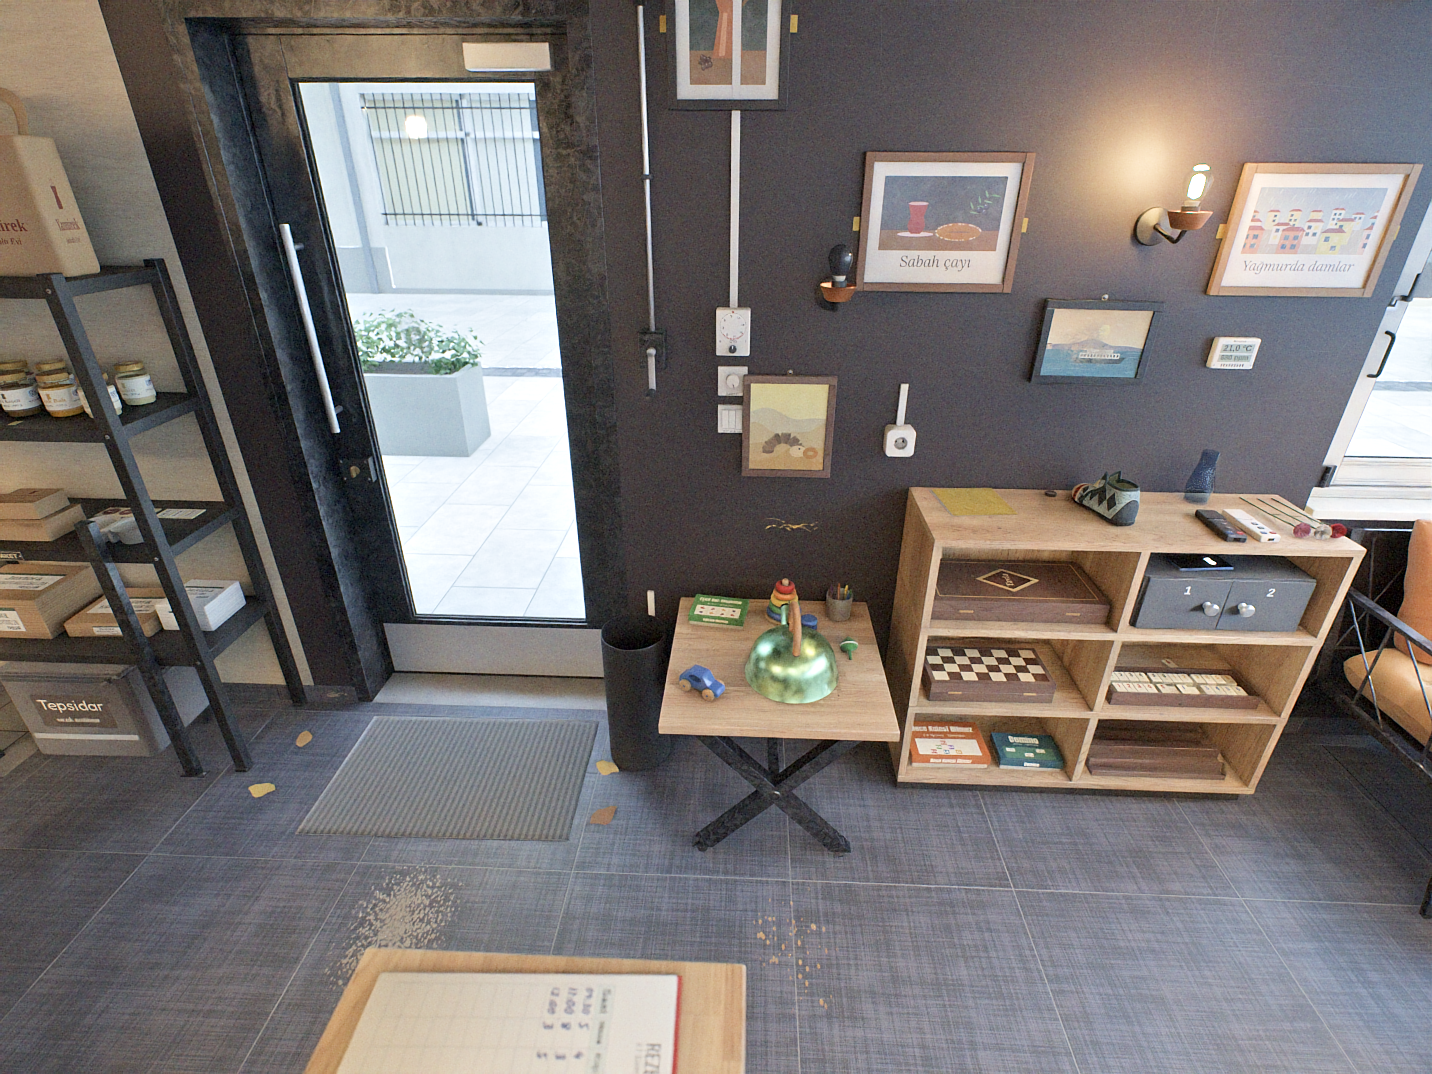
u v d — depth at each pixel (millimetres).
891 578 2263
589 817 2127
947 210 1773
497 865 1978
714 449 2093
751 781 1888
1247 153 1701
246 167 1885
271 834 2066
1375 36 1589
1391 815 2150
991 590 1984
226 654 2514
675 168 1766
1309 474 2051
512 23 1709
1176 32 1601
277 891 1902
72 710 2253
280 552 2315
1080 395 1977
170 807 2152
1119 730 2305
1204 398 1966
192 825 2093
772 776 1920
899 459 2083
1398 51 1600
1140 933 1810
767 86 1671
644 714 2191
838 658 2015
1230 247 1775
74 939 1781
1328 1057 1557
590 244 1854
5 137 1575
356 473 2313
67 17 1677
